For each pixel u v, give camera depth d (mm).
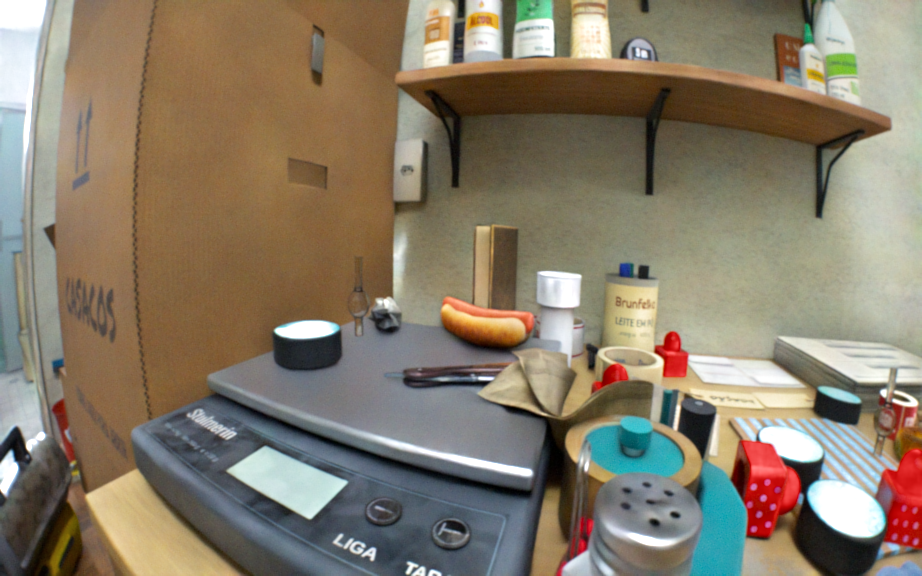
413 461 223
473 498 206
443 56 656
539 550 224
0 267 1337
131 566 139
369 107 698
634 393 274
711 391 473
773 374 522
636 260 720
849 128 424
